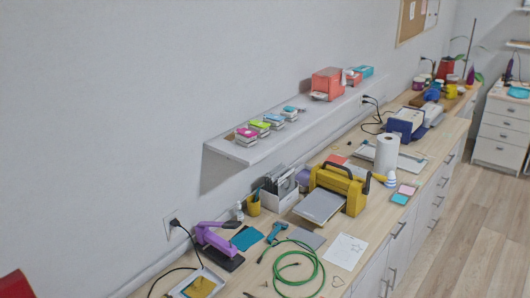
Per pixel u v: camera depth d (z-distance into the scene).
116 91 1.070
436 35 3.371
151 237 1.339
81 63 0.970
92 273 1.183
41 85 0.908
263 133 1.419
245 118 1.562
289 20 1.609
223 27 1.321
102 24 0.983
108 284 1.246
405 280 2.411
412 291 2.333
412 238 2.207
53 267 1.070
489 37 3.567
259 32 1.478
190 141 1.352
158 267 1.382
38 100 0.912
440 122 2.447
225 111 1.452
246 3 1.377
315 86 1.728
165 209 1.353
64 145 0.996
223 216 1.604
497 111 3.249
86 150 1.050
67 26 0.916
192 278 1.357
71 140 1.008
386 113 2.608
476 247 2.642
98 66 1.008
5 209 0.922
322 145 2.162
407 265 2.332
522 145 3.226
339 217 1.634
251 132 1.353
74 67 0.958
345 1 1.935
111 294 1.252
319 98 1.741
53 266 1.069
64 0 0.893
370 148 2.149
